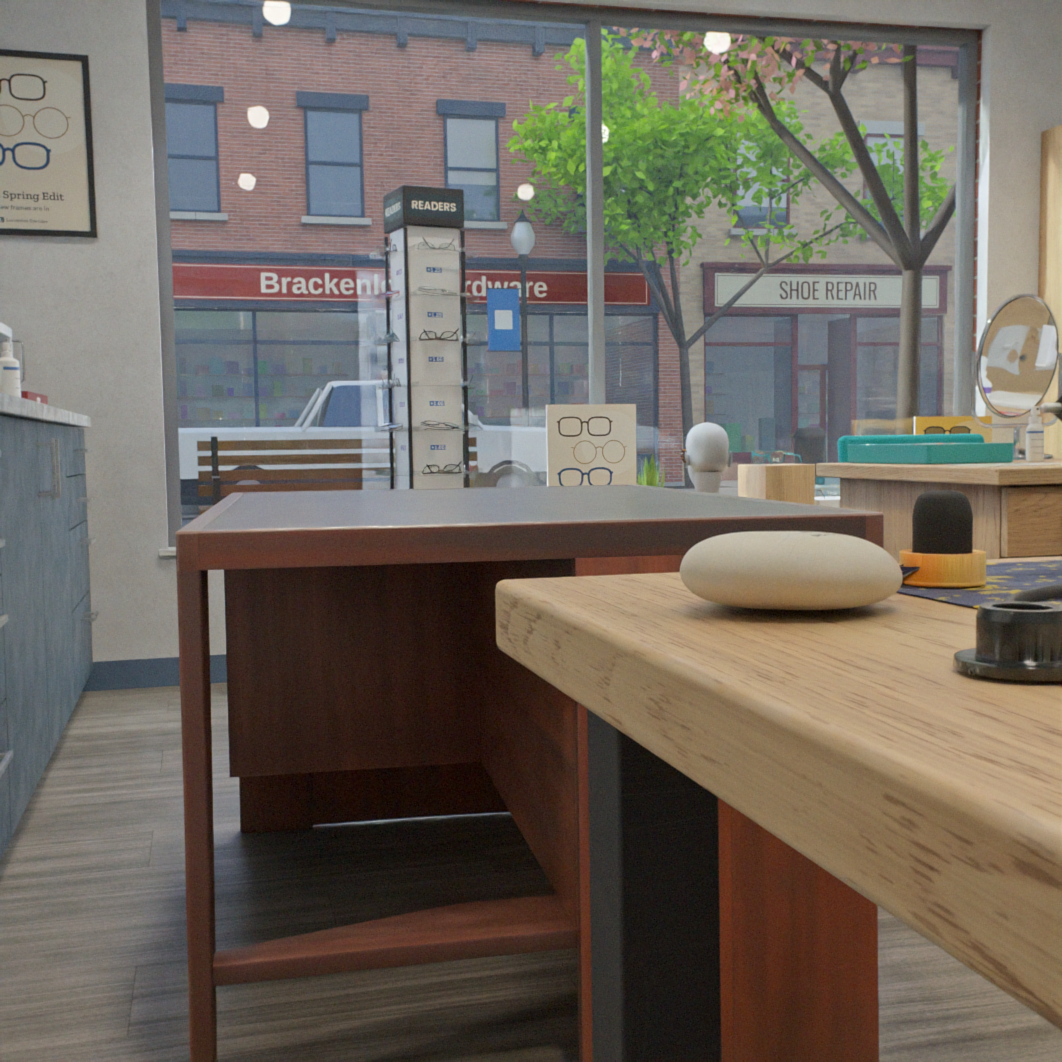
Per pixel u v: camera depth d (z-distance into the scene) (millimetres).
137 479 4271
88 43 4159
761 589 388
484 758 2388
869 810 232
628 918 475
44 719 2889
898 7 4854
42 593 2917
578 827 1567
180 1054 1718
